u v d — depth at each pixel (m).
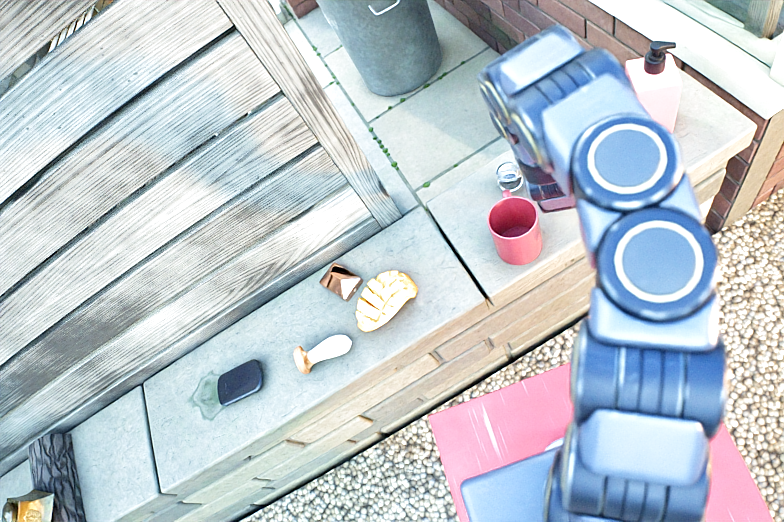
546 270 0.812
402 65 1.795
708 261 0.206
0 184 0.536
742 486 0.468
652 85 0.721
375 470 1.173
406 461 1.158
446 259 0.851
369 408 1.042
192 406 0.892
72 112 0.519
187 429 0.872
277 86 0.620
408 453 1.165
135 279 0.760
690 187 0.222
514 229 0.828
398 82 1.865
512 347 1.140
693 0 0.909
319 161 0.748
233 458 0.840
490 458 0.575
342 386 0.809
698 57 0.859
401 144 1.796
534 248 0.762
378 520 1.114
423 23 1.723
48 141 0.529
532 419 0.579
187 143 0.623
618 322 0.219
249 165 0.695
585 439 0.226
